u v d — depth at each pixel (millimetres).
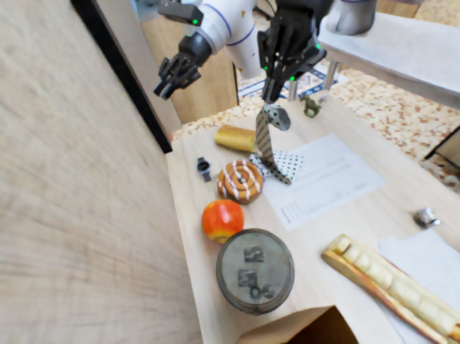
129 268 185
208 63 1646
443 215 377
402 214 385
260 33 324
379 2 1782
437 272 328
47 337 101
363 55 814
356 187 427
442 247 346
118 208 204
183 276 331
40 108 149
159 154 489
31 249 106
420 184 416
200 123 1978
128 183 250
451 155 1299
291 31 270
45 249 113
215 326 318
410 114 1735
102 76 296
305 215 404
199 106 1912
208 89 1816
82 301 125
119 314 152
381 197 409
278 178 454
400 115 1742
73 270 126
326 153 487
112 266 163
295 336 301
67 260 124
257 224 406
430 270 330
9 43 148
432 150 1403
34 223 113
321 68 2294
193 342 274
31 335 95
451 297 310
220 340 308
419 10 2790
